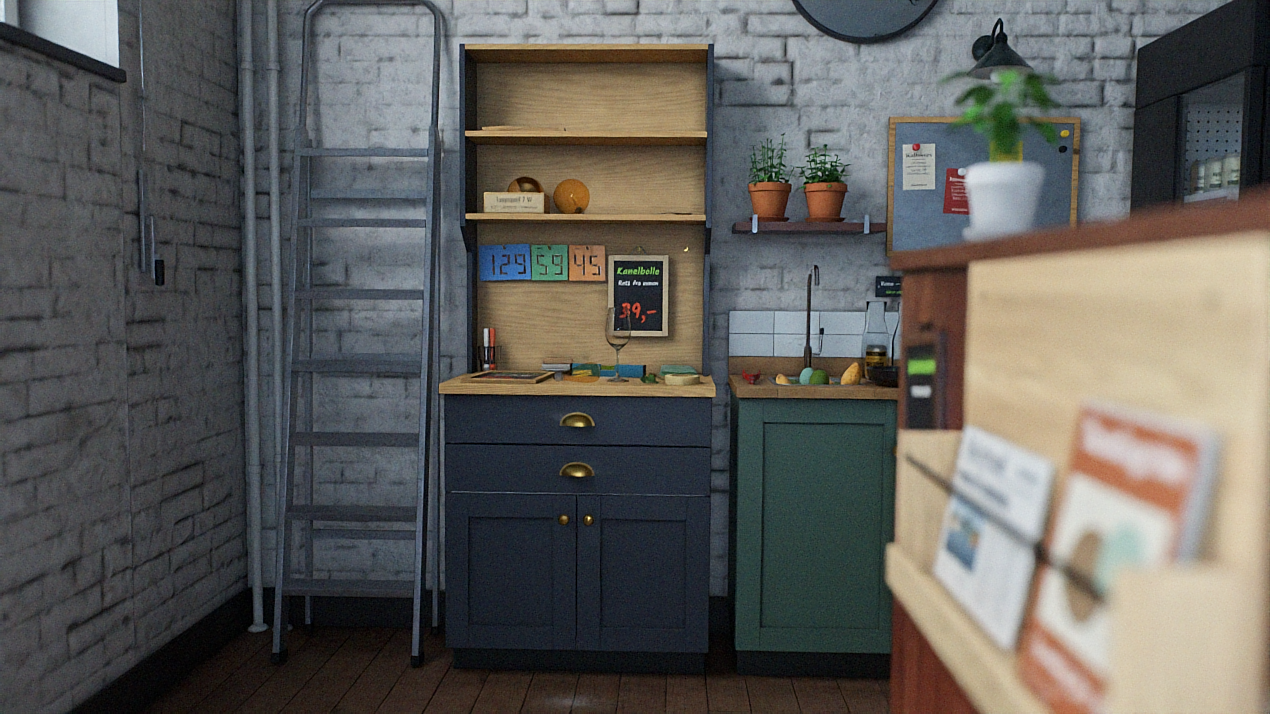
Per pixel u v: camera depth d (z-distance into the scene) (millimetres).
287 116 3248
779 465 2843
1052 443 969
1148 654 645
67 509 2359
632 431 2843
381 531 3243
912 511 1254
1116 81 3157
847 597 2863
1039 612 877
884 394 2790
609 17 3190
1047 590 871
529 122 3203
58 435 2324
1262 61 2501
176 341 2872
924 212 3181
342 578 3351
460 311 3277
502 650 2974
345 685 2853
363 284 3284
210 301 3078
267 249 3283
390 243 3266
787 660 2946
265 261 3289
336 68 3229
